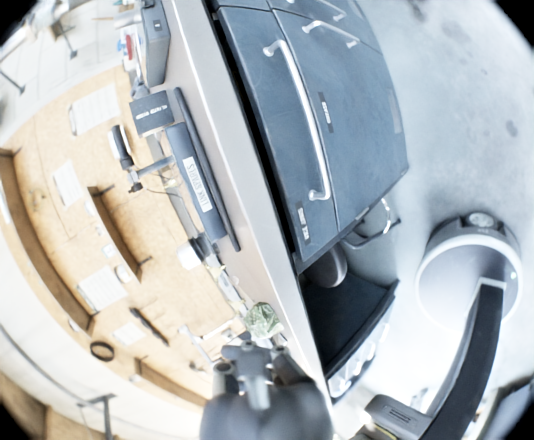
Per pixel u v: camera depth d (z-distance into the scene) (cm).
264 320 32.4
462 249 41.0
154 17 10.3
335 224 36.4
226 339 122.2
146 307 89.4
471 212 47.4
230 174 18.9
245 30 17.4
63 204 53.7
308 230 32.1
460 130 38.4
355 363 87.6
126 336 82.3
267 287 28.4
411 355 108.6
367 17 36.7
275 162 25.9
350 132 34.2
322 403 9.0
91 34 29.2
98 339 70.2
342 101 31.3
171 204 89.5
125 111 63.2
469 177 43.3
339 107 31.1
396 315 114.2
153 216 85.1
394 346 126.9
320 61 26.1
